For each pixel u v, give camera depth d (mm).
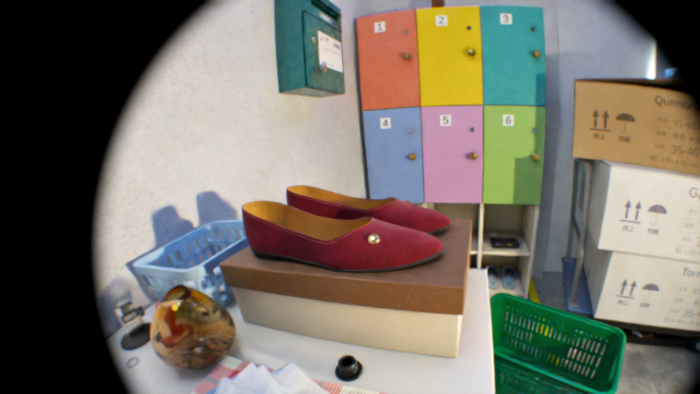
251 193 685
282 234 306
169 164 435
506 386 893
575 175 1414
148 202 398
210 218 555
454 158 1336
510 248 1541
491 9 1022
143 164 378
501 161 1297
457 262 302
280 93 751
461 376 273
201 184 522
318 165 1020
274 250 318
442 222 372
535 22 1006
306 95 869
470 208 1759
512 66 1114
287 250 313
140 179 376
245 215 316
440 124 1284
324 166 1065
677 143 802
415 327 292
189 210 496
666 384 900
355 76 1279
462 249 333
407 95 1257
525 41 1054
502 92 1171
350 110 1261
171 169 442
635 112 857
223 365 280
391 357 304
